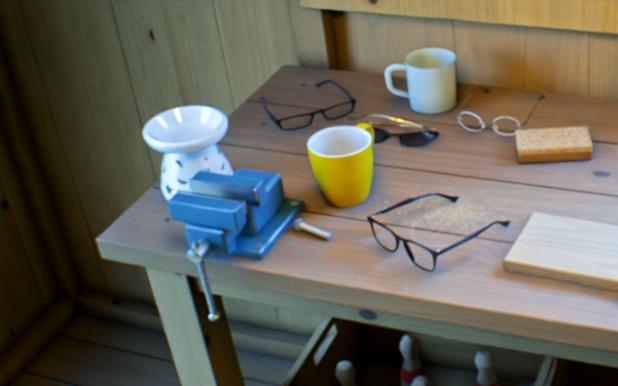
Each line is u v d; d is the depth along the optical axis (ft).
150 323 8.419
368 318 4.823
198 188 4.711
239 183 4.651
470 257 4.641
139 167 7.651
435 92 5.742
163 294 5.186
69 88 7.465
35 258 8.271
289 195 5.177
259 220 4.781
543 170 5.240
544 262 4.464
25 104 7.711
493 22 5.801
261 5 6.502
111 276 8.476
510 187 5.122
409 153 5.466
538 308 4.301
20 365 8.028
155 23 6.867
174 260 4.813
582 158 5.290
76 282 8.592
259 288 4.718
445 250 4.477
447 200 5.055
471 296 4.399
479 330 4.626
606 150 5.371
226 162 5.182
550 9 5.641
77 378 7.984
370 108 5.926
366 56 6.445
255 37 6.652
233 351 5.579
